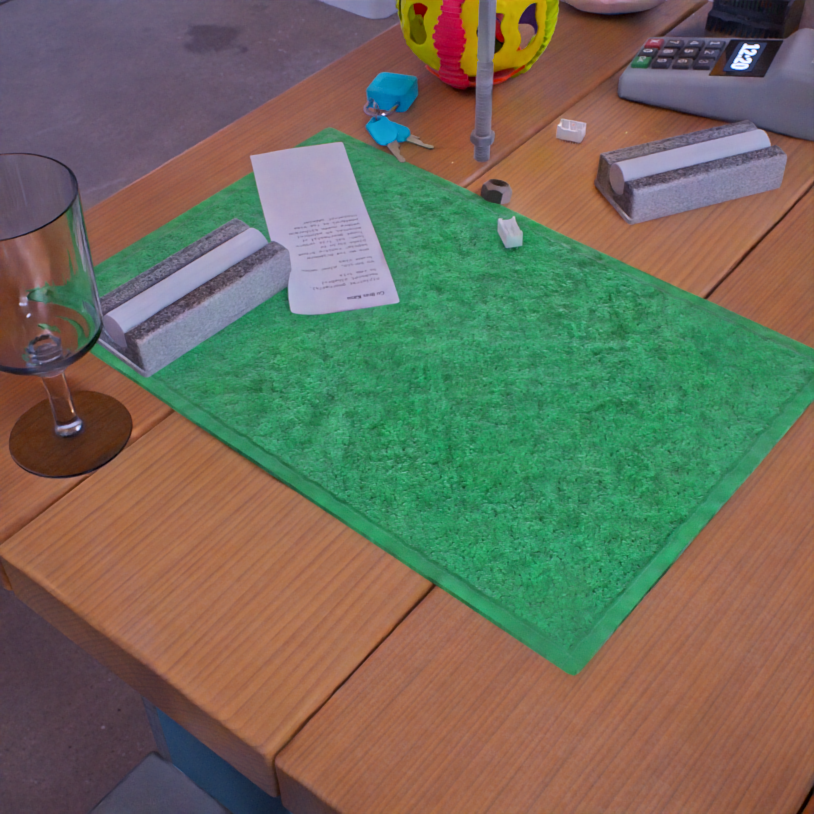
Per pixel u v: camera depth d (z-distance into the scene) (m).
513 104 0.935
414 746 0.533
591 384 0.697
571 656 0.561
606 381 0.699
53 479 0.652
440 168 0.871
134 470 0.657
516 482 0.642
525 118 0.920
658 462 0.651
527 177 0.862
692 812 0.509
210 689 0.555
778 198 0.838
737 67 0.897
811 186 0.858
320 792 0.518
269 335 0.732
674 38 0.959
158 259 0.789
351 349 0.722
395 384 0.699
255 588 0.597
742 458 0.652
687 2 1.058
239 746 0.547
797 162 0.871
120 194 0.851
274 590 0.596
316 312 0.746
